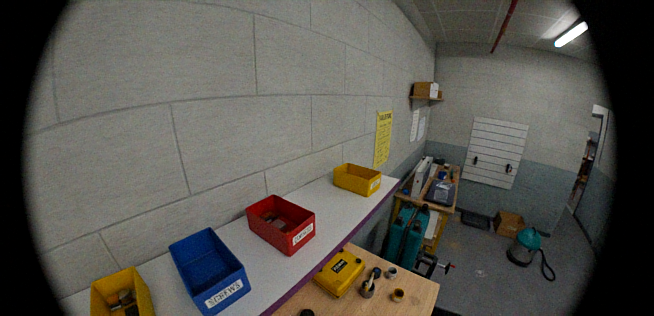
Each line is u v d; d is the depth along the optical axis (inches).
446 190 74.93
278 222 19.50
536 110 69.17
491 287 57.14
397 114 57.75
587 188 70.08
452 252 79.82
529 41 55.94
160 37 11.27
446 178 89.52
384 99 46.95
